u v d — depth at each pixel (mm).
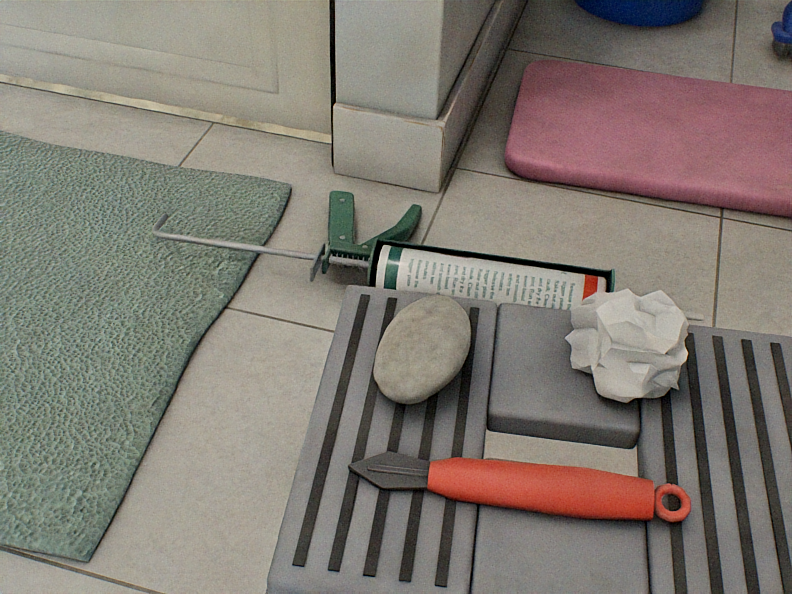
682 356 569
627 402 583
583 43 1388
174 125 1203
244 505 792
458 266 937
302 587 493
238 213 1059
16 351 904
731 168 1117
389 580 495
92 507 774
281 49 1125
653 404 589
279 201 1077
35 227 1038
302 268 1010
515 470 527
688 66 1347
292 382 893
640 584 498
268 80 1154
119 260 1003
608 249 1047
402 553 507
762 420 580
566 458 836
